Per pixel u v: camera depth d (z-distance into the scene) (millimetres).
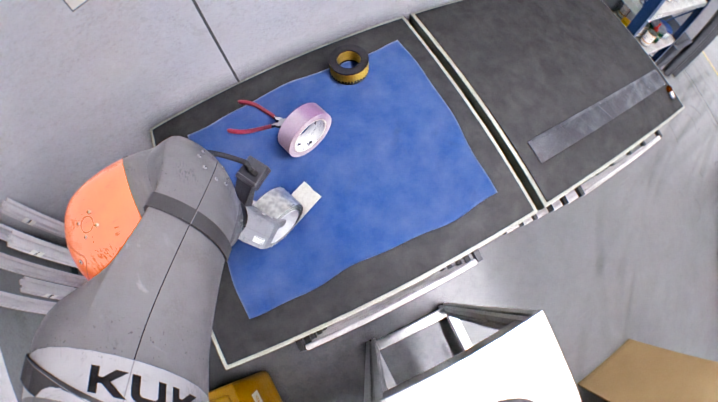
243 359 585
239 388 978
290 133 601
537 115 713
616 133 699
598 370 1244
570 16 812
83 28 414
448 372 540
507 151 707
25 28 325
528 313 596
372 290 616
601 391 1101
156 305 177
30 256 743
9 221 652
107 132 661
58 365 117
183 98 716
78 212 227
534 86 736
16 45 334
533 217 967
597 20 812
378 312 655
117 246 231
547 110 717
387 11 774
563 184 665
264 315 606
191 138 715
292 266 631
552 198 657
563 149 686
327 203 665
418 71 748
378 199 664
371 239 642
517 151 688
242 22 611
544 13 811
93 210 228
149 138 768
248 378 1129
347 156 692
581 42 782
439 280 669
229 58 683
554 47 774
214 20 571
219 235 244
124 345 148
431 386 534
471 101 754
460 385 532
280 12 635
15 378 466
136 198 241
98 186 237
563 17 809
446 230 645
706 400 585
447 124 707
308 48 779
